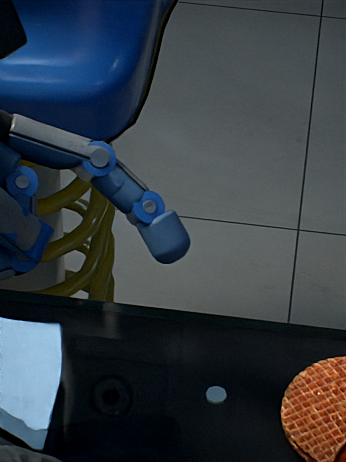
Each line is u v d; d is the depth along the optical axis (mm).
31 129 650
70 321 753
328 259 2213
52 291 1345
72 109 928
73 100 924
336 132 2436
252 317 2120
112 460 688
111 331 748
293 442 683
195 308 2131
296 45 2614
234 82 2530
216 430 703
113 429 702
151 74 1009
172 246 665
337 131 2438
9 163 644
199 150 2393
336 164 2376
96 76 926
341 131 2438
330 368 712
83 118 934
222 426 705
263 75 2546
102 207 1338
